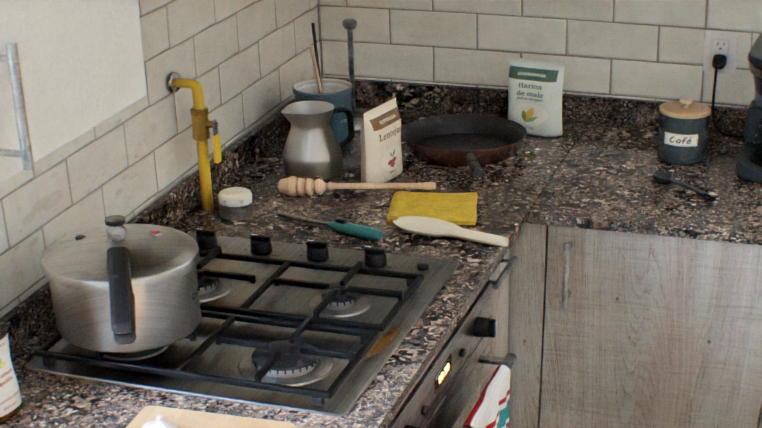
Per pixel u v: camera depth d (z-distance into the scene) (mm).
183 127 2747
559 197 2798
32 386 2102
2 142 1523
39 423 1997
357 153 3066
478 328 2429
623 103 3198
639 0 3095
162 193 2701
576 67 3219
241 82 2979
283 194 2843
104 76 1717
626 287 2789
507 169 2954
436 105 3343
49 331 2279
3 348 1962
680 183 2832
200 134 2684
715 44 3075
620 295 2802
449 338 2308
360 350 2136
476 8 3221
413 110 3346
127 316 1923
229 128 2956
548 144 3099
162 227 2205
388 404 2039
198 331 2261
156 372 2091
